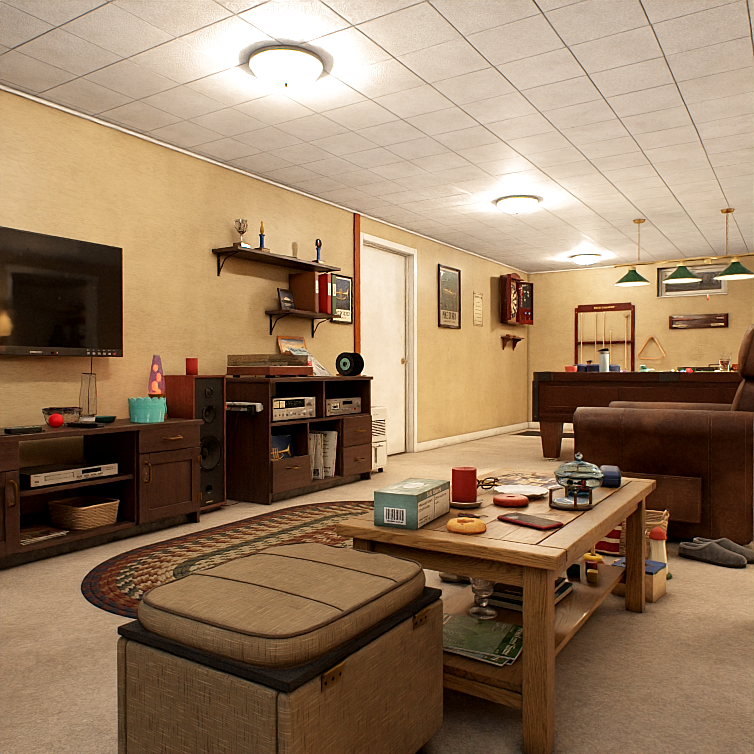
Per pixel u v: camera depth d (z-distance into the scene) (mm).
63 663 1866
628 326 8605
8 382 3211
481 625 1750
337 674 1098
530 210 5691
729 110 3500
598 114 3552
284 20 2591
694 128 3759
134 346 3818
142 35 2705
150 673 1169
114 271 3557
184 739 1123
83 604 2337
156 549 3033
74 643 2003
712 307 8074
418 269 6657
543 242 7128
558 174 4642
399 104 3414
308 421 4360
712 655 1911
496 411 8391
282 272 4907
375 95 3301
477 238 6907
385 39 2741
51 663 1867
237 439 4182
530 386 9327
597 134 3854
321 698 1064
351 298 5632
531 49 2829
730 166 4465
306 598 1191
